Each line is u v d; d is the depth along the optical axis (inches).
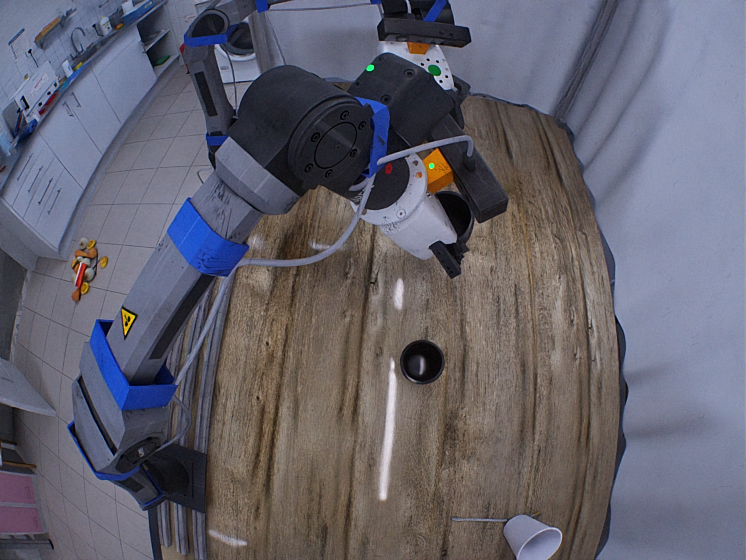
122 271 61.10
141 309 6.46
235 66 79.41
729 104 7.15
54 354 52.00
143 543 38.02
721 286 11.95
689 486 9.45
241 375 22.50
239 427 21.04
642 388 20.15
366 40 30.30
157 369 7.35
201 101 19.08
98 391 6.74
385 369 23.05
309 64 33.14
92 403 7.14
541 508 18.71
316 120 5.57
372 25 28.37
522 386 22.61
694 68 9.47
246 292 24.90
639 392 20.39
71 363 51.88
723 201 10.81
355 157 7.37
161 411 7.83
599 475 19.34
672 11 7.98
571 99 30.48
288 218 27.47
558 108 33.06
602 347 23.71
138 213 67.01
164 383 8.06
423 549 17.83
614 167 25.52
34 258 60.18
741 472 4.39
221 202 6.29
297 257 26.12
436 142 8.26
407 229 11.00
